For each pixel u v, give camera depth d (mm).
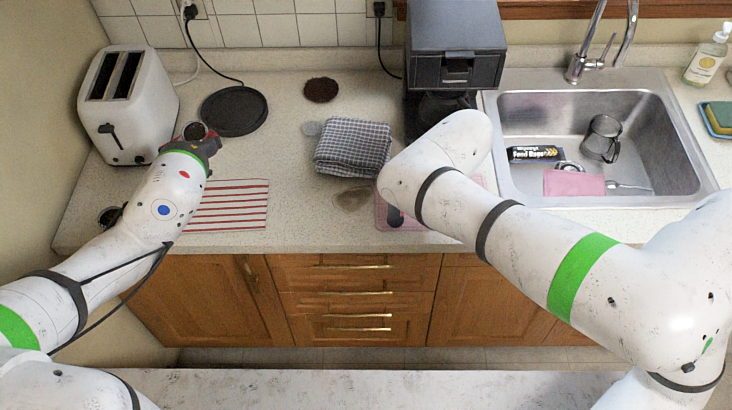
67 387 521
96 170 1334
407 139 1327
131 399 567
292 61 1519
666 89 1472
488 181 1294
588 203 1248
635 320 577
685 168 1343
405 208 868
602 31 1457
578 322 638
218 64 1528
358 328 1602
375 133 1303
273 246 1200
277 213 1248
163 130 1326
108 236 881
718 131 1359
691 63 1439
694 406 887
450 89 1157
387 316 1517
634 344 580
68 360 1274
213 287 1467
